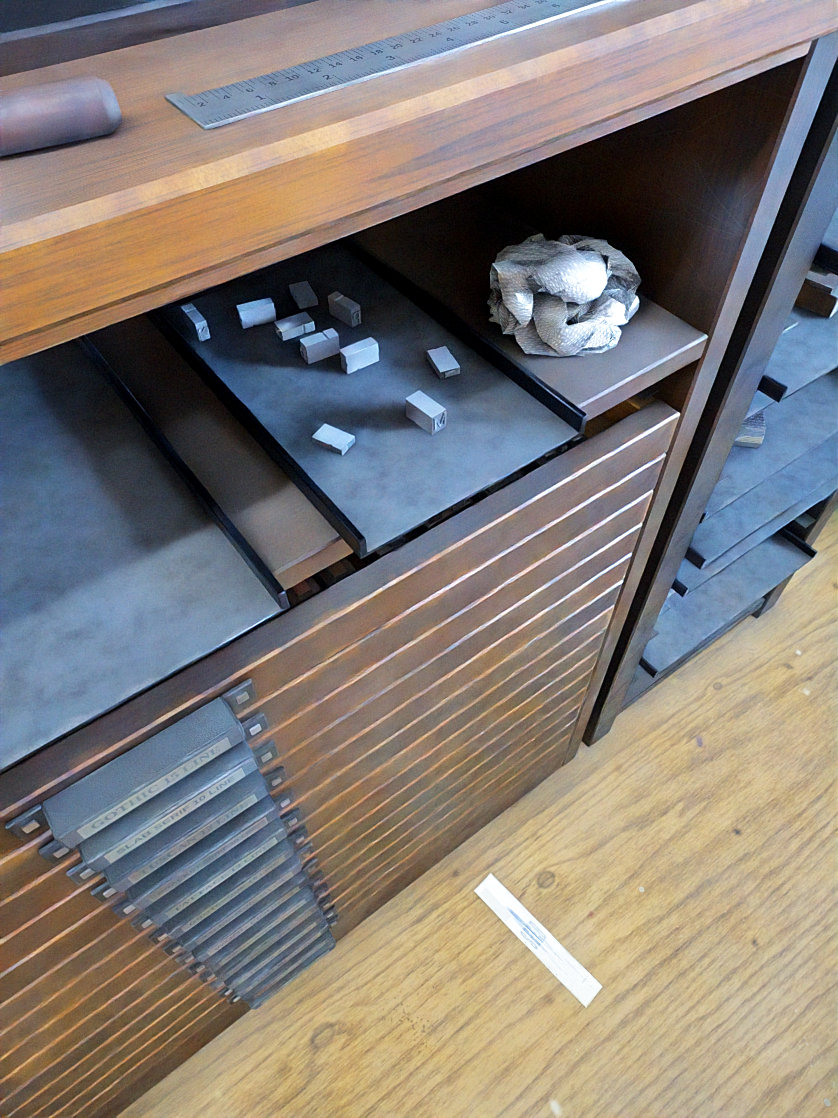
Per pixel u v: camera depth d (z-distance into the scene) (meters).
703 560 0.733
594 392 0.451
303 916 0.673
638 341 0.481
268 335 0.486
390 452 0.419
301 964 0.788
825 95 0.411
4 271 0.199
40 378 0.461
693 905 0.917
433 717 0.619
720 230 0.443
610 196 0.496
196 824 0.445
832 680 1.101
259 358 0.471
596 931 0.900
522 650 0.644
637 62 0.284
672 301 0.495
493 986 0.866
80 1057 0.627
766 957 0.883
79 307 0.216
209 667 0.409
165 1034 0.722
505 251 0.475
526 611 0.594
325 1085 0.813
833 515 1.294
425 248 0.551
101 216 0.205
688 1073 0.816
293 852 0.560
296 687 0.453
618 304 0.457
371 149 0.240
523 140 0.275
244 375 0.461
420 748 0.647
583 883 0.933
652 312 0.499
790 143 0.400
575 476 0.496
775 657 1.125
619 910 0.914
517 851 0.957
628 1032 0.839
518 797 0.985
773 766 1.022
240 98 0.240
